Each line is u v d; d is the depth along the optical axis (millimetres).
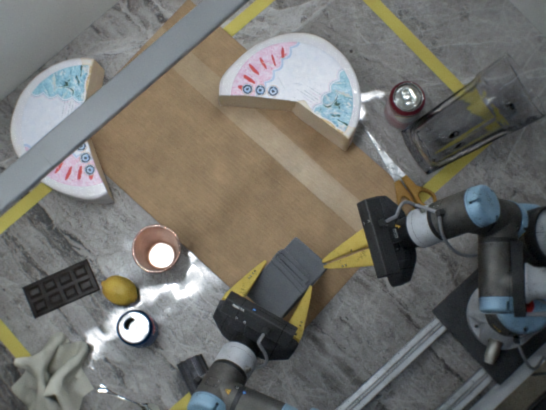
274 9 2240
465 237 2163
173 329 2136
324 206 2170
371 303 2143
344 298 2145
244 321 1853
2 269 2156
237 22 2235
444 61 2221
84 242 2164
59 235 2166
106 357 2128
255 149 2189
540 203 2174
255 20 2236
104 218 2172
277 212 2168
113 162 2185
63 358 2093
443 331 2104
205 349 2130
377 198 1813
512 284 1780
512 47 2225
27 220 2171
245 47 2227
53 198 2178
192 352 2129
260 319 1842
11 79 2163
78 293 2144
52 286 2143
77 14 2145
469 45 2226
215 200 2172
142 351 2130
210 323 2138
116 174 2181
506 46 2226
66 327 2137
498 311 1785
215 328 2136
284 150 2188
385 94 2210
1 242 2165
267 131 2194
